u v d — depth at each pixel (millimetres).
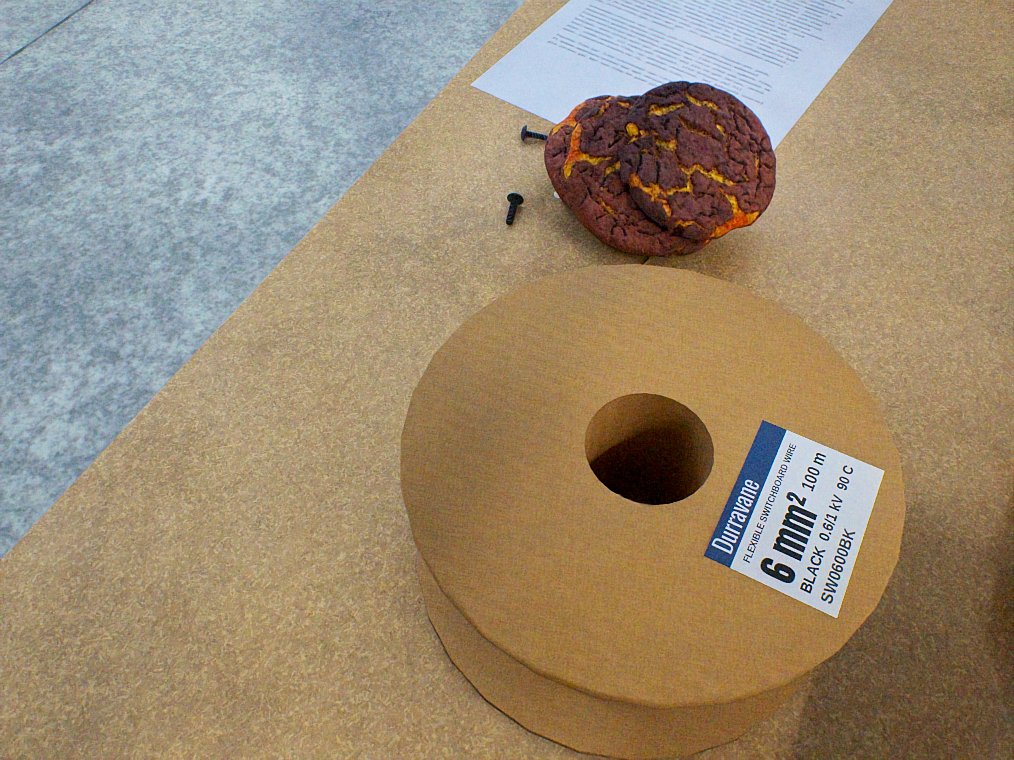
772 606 307
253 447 448
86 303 760
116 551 414
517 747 364
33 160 868
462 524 325
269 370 476
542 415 353
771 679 292
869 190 563
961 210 552
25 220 819
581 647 298
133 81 943
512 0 1038
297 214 826
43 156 871
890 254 530
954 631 394
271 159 871
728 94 516
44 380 712
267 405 463
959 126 601
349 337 490
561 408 355
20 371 717
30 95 928
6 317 751
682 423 366
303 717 370
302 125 902
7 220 819
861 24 670
